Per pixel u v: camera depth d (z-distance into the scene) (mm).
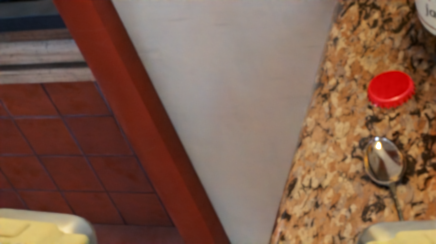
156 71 859
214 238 1007
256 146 901
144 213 1796
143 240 1804
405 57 619
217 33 801
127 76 840
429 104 584
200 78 850
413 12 648
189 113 891
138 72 848
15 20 1371
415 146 563
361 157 570
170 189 950
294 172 581
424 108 582
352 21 661
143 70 857
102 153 1684
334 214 546
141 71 853
